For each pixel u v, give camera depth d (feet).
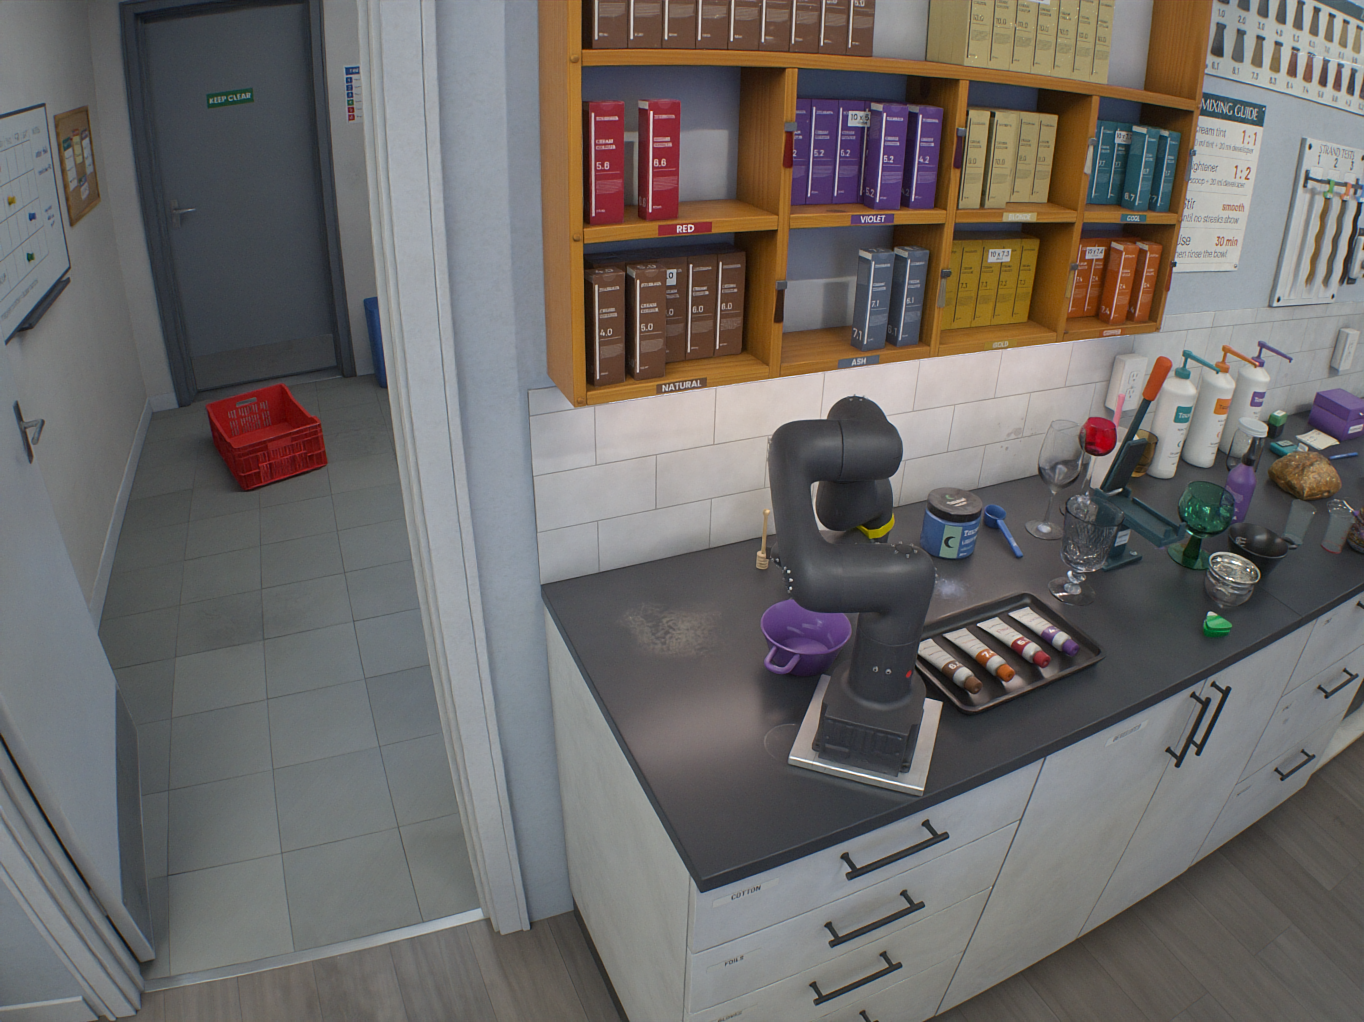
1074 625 4.402
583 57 3.175
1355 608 5.144
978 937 4.733
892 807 3.462
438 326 3.873
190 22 11.839
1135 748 4.364
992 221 4.313
